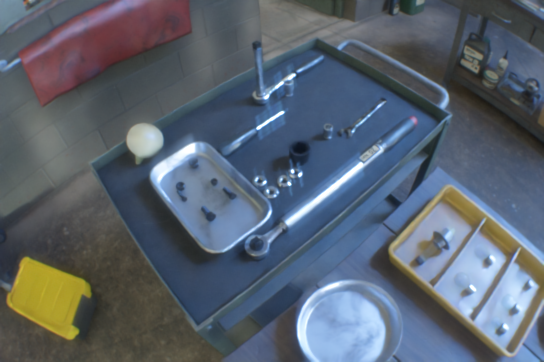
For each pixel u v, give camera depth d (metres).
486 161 1.782
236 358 0.467
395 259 0.522
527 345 0.424
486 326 0.459
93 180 1.802
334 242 0.700
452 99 2.123
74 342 1.228
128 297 1.383
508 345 0.430
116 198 0.666
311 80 0.872
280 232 0.591
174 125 0.789
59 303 1.194
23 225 1.616
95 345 1.230
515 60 2.504
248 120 0.787
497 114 2.034
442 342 0.459
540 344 0.419
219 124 0.783
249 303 0.626
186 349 1.245
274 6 3.020
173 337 1.276
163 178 0.673
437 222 0.591
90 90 1.605
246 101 0.829
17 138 1.413
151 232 0.616
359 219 0.730
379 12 2.925
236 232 0.594
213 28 1.919
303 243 0.594
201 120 0.795
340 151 0.720
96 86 1.619
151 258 0.583
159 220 0.632
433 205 0.593
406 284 0.528
